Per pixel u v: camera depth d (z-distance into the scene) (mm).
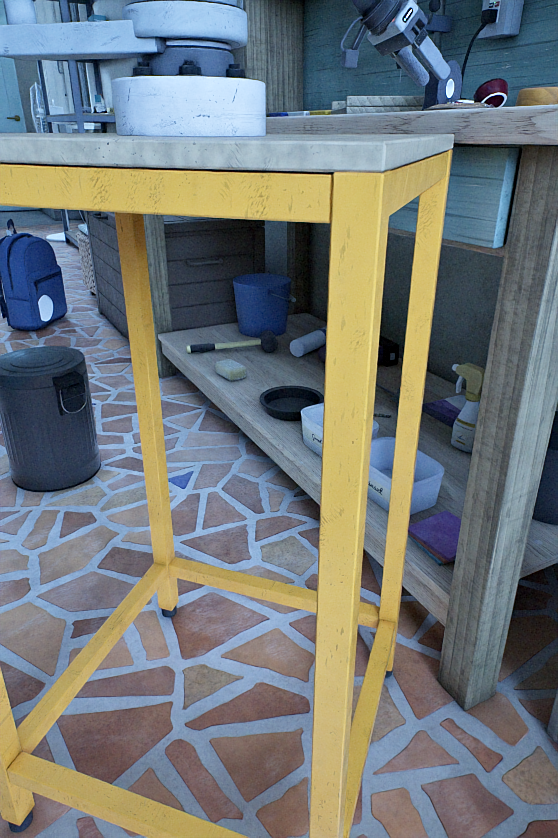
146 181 390
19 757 794
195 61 526
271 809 865
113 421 2001
